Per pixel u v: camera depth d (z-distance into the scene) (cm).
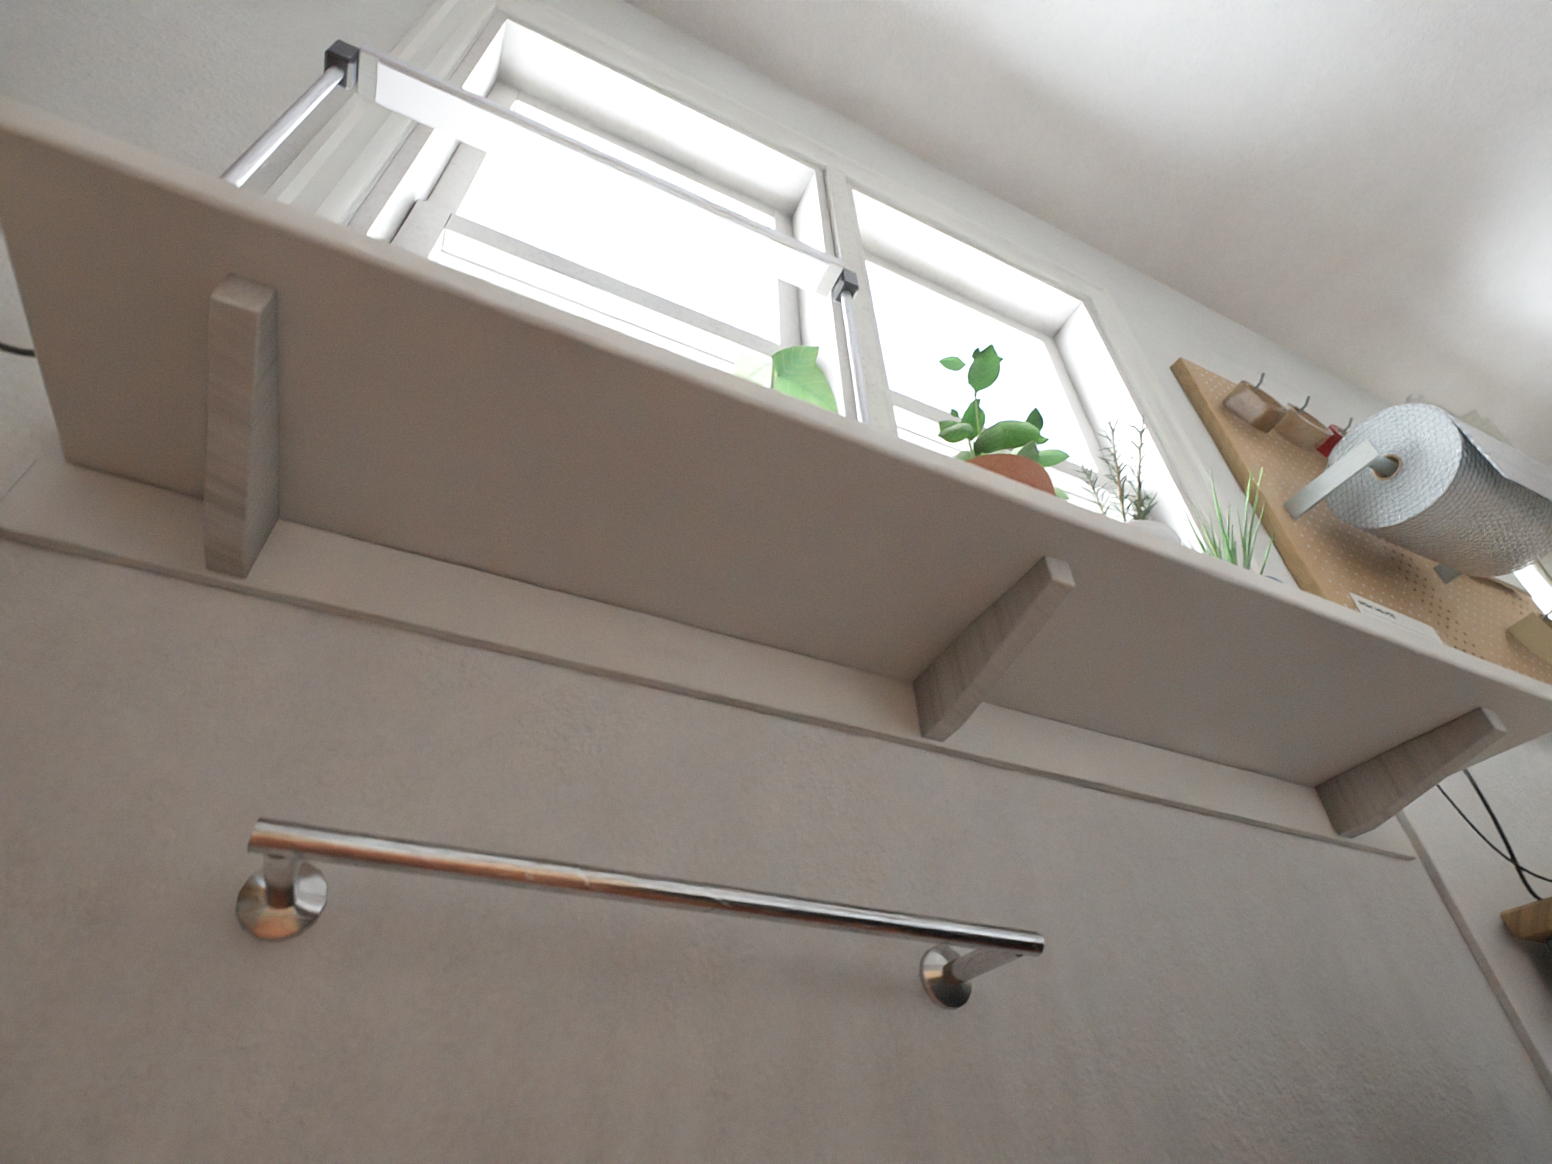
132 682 47.3
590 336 46.8
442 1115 41.4
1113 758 80.3
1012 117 174.7
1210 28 162.8
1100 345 158.9
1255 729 82.5
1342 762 88.5
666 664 63.4
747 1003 51.5
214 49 88.9
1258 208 191.0
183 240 41.5
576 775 55.8
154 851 42.8
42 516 49.6
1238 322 214.4
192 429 50.7
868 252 159.2
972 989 59.1
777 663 68.5
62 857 41.0
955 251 159.4
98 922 40.1
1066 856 71.2
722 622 67.0
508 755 54.5
